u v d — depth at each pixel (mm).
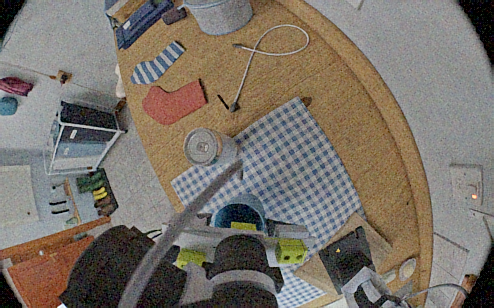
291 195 326
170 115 379
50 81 547
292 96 325
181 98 372
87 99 1062
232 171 69
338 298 292
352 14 179
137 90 412
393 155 274
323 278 295
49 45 331
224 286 88
